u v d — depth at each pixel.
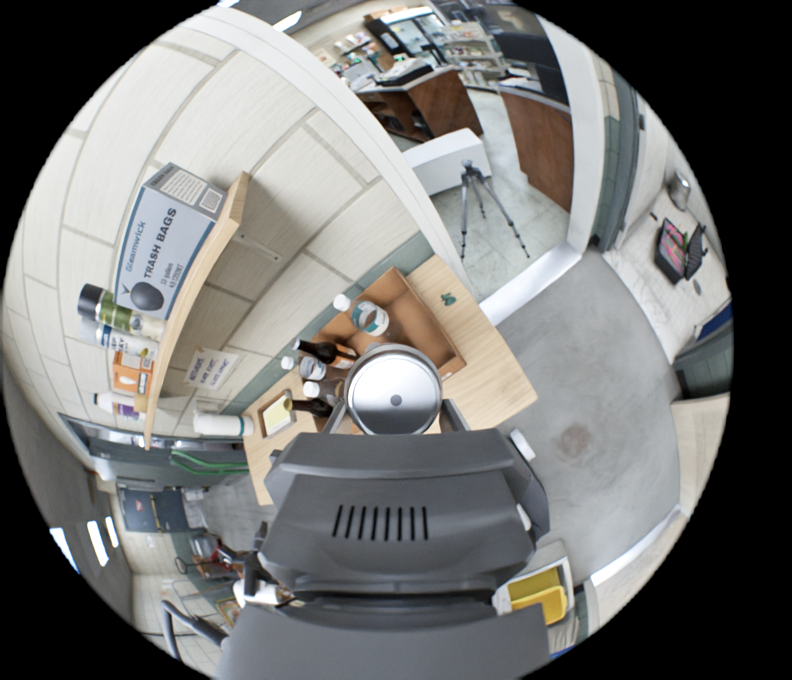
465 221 1.132
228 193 0.264
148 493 2.626
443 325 0.572
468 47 0.959
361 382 0.136
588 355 0.901
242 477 2.425
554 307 1.082
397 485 0.069
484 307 1.353
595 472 0.690
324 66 0.164
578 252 1.000
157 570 1.405
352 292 0.673
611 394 0.756
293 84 0.180
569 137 0.515
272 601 0.278
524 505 0.792
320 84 0.194
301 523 0.054
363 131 0.293
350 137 0.298
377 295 0.623
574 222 0.858
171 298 0.271
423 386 0.133
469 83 1.713
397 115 1.759
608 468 0.638
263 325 0.639
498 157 1.456
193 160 0.224
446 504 0.058
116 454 0.979
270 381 0.921
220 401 0.903
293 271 0.530
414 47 1.753
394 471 0.073
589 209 0.656
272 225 0.408
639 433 0.550
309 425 0.755
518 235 1.091
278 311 0.619
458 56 1.195
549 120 0.536
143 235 0.170
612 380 0.769
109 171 0.119
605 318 0.854
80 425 0.613
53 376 0.239
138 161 0.154
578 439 0.829
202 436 1.177
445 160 1.387
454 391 0.517
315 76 0.178
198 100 0.135
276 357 0.799
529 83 0.424
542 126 0.627
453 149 1.297
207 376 0.717
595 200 0.579
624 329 0.755
